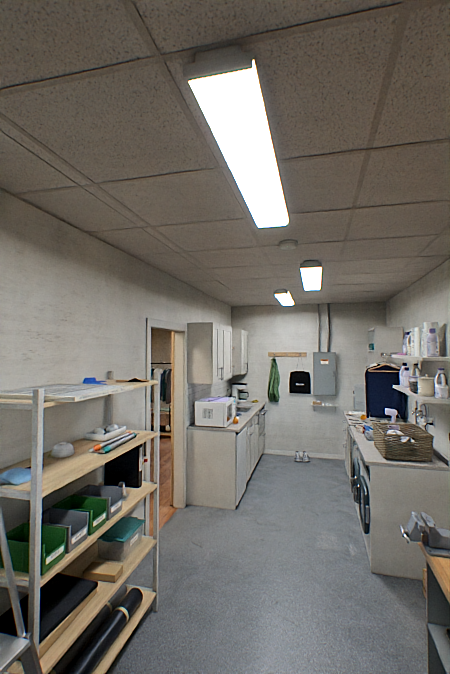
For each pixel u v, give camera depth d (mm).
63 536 1637
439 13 839
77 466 1782
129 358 2967
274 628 2350
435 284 3438
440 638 1698
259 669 2049
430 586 1797
